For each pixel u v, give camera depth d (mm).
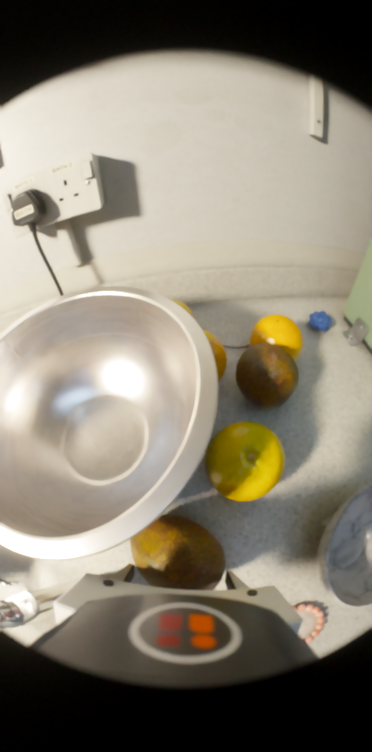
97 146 181
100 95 113
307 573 139
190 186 257
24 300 342
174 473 112
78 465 232
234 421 264
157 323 231
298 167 228
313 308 404
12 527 89
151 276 359
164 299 212
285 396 217
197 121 172
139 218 287
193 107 152
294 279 394
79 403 285
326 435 240
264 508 196
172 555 119
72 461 235
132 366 289
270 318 276
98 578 78
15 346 218
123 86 108
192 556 118
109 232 295
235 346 342
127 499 192
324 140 177
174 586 104
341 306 412
